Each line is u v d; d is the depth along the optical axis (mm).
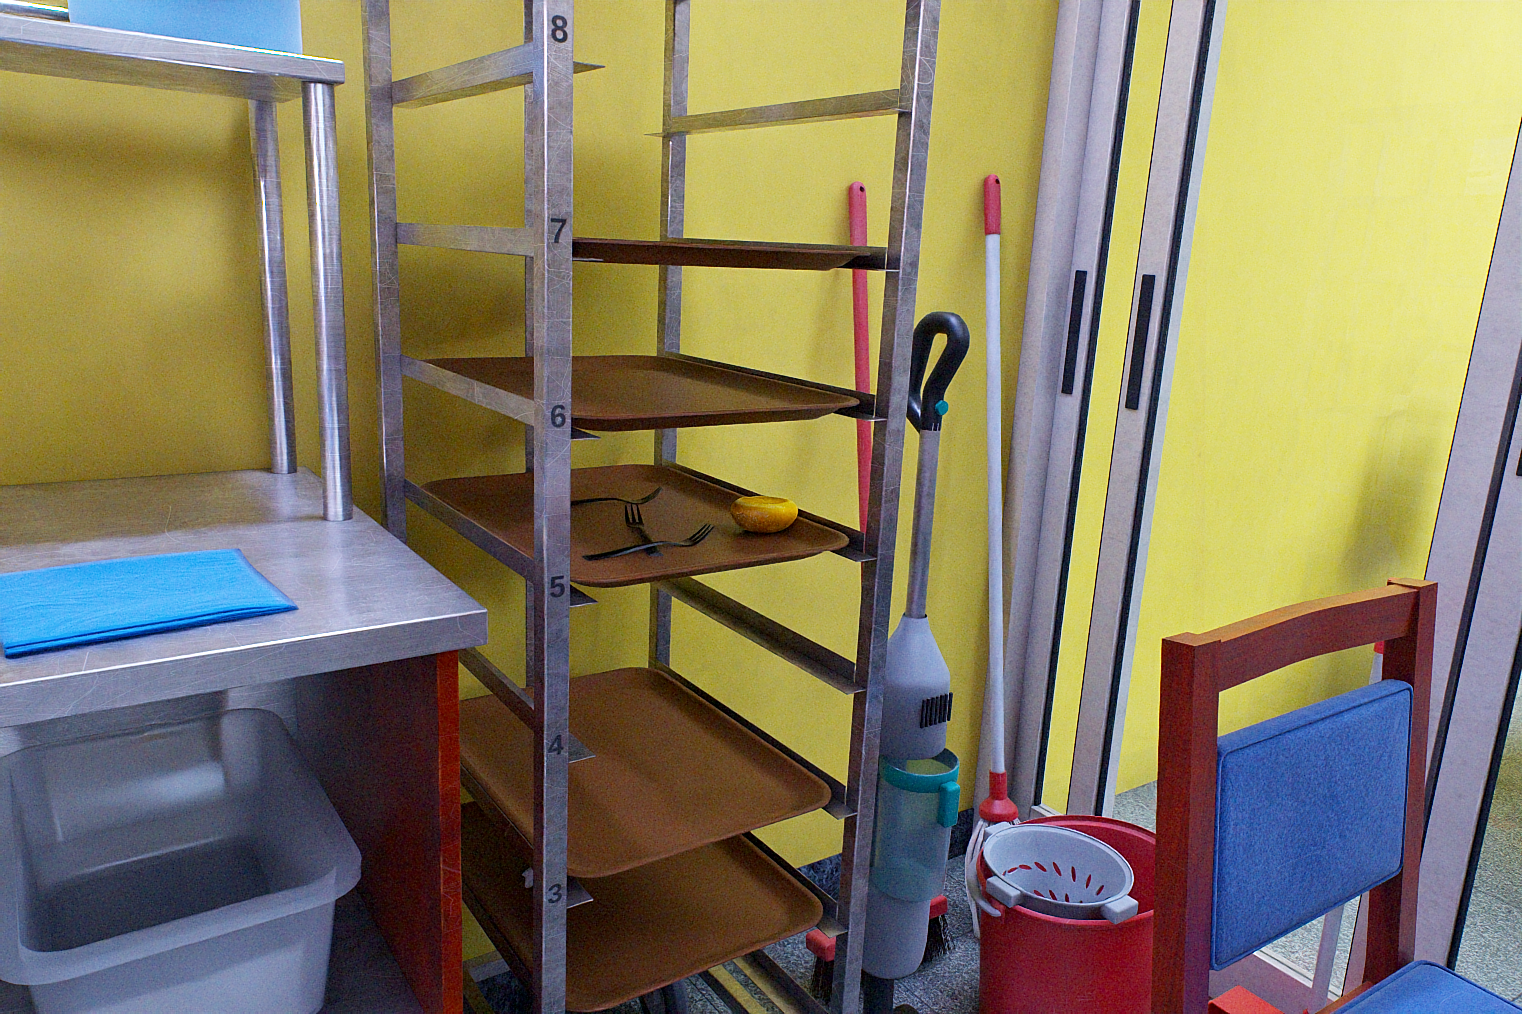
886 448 1134
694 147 1534
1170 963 960
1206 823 944
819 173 1663
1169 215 1741
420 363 1233
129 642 758
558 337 899
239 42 974
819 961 1769
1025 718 2157
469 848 1398
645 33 1456
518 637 1550
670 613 1594
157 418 1232
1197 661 912
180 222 1203
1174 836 943
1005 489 2063
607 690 1532
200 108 1190
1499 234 1371
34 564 913
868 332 1722
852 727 1227
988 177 1847
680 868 1376
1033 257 1958
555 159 864
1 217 1115
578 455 1539
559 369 905
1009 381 2003
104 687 716
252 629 792
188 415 1249
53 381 1170
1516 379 1379
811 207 1669
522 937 1221
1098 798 1982
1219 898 965
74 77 1070
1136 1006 1670
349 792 1175
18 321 1141
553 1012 1052
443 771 906
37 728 1212
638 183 1498
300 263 1280
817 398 1186
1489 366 1393
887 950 1510
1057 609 2076
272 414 1263
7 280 1129
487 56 991
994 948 1663
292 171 1254
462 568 1478
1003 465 2045
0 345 1138
